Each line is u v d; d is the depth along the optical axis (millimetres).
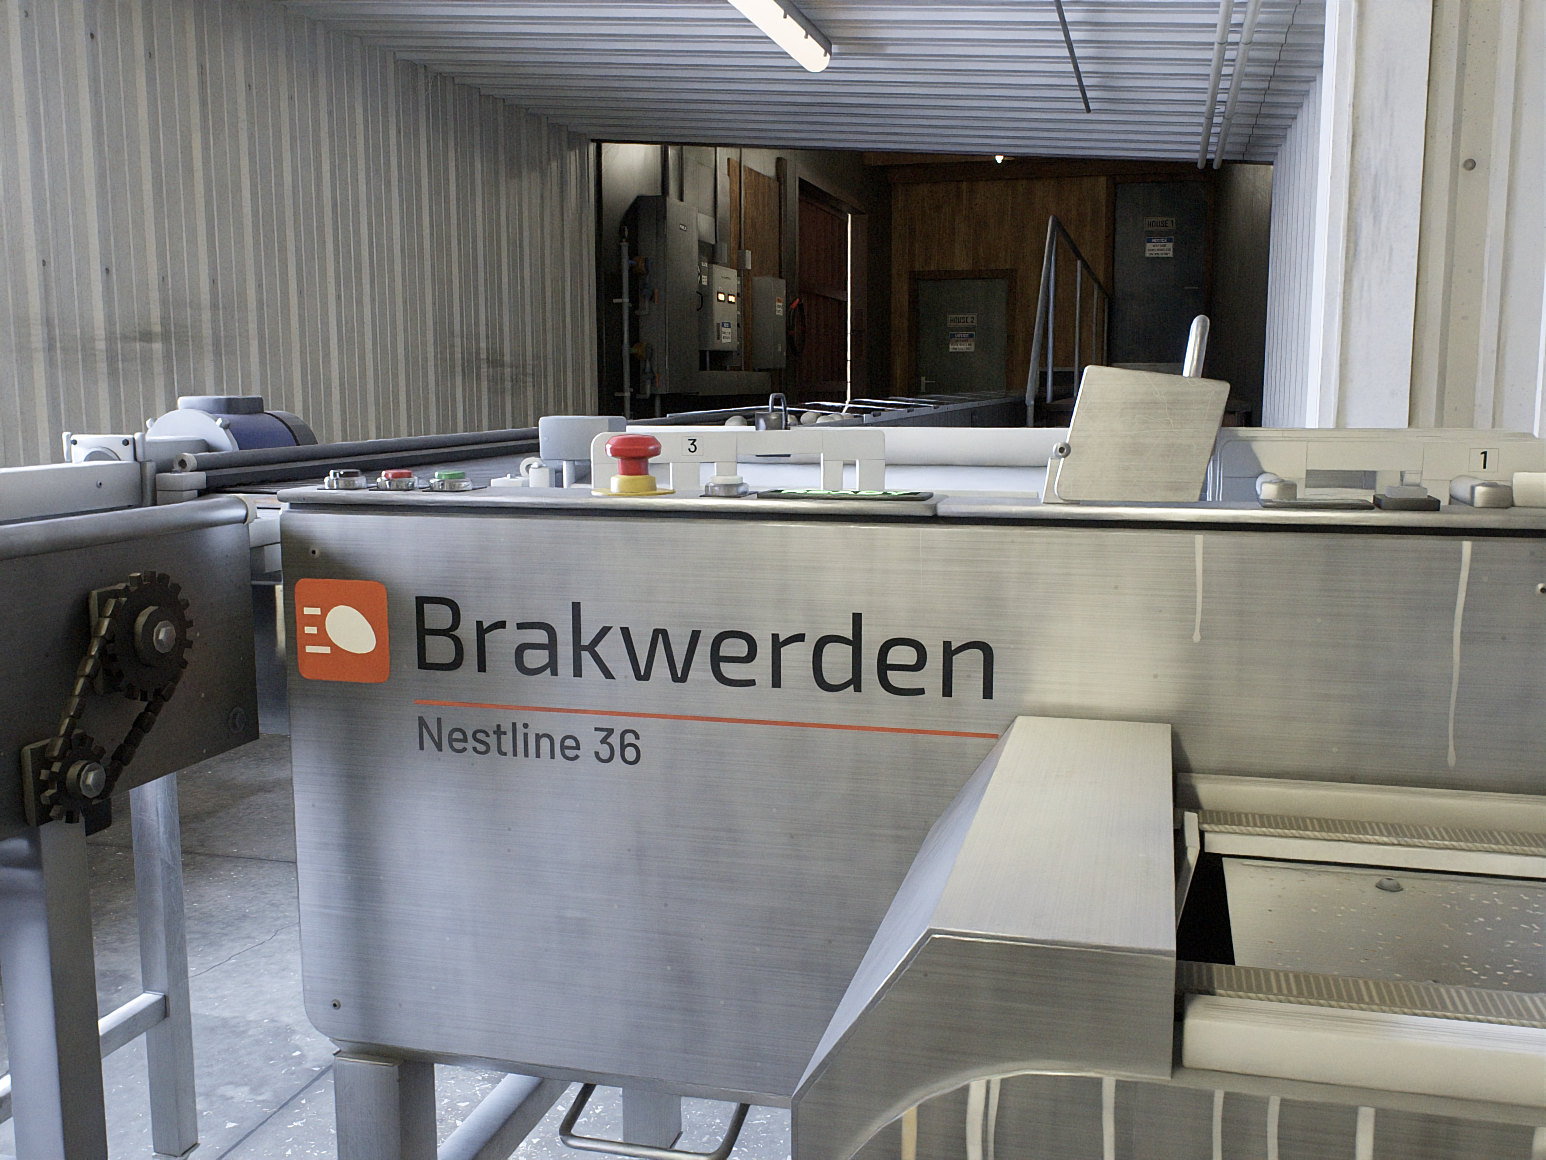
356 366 5133
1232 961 850
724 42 4725
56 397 3746
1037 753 846
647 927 1048
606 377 7343
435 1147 1196
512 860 1069
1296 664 909
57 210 3727
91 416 3871
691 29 4537
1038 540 939
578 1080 1102
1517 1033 553
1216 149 5893
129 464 1670
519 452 2637
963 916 589
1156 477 919
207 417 1825
